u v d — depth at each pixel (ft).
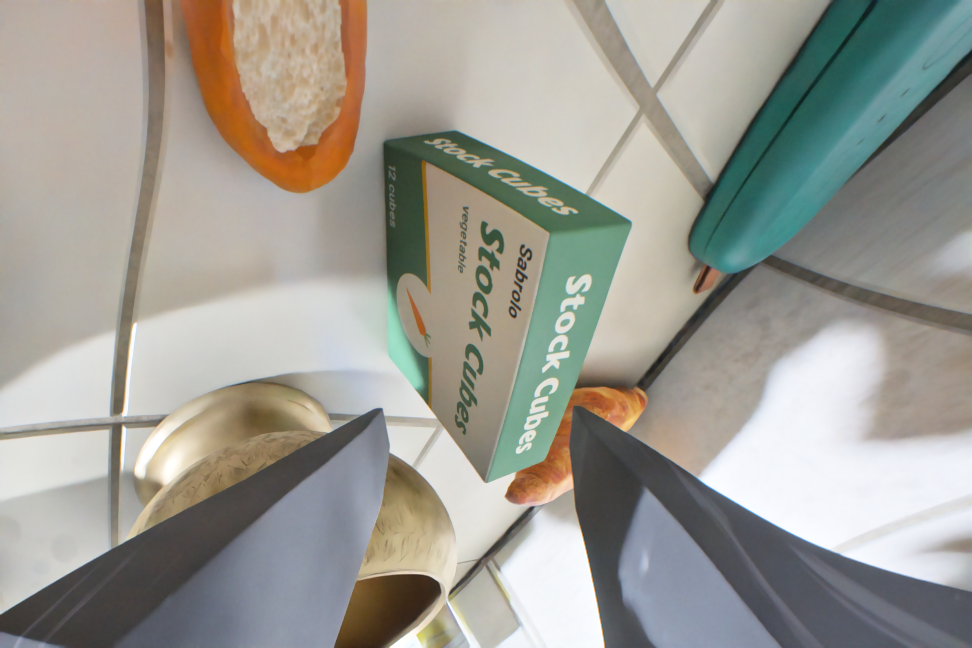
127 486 0.604
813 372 0.599
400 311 0.492
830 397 0.587
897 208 0.535
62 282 0.344
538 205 0.254
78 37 0.228
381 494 0.311
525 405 0.391
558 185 0.271
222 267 0.405
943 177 0.515
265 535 0.191
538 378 0.363
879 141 0.443
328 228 0.407
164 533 0.187
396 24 0.271
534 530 1.220
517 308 0.307
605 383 0.836
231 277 0.418
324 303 0.488
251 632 0.193
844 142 0.421
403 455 0.798
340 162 0.291
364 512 0.286
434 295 0.408
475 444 0.471
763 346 0.646
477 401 0.429
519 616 1.304
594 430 0.224
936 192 0.517
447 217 0.321
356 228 0.416
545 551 1.198
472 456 0.489
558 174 0.412
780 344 0.626
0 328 0.349
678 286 0.643
